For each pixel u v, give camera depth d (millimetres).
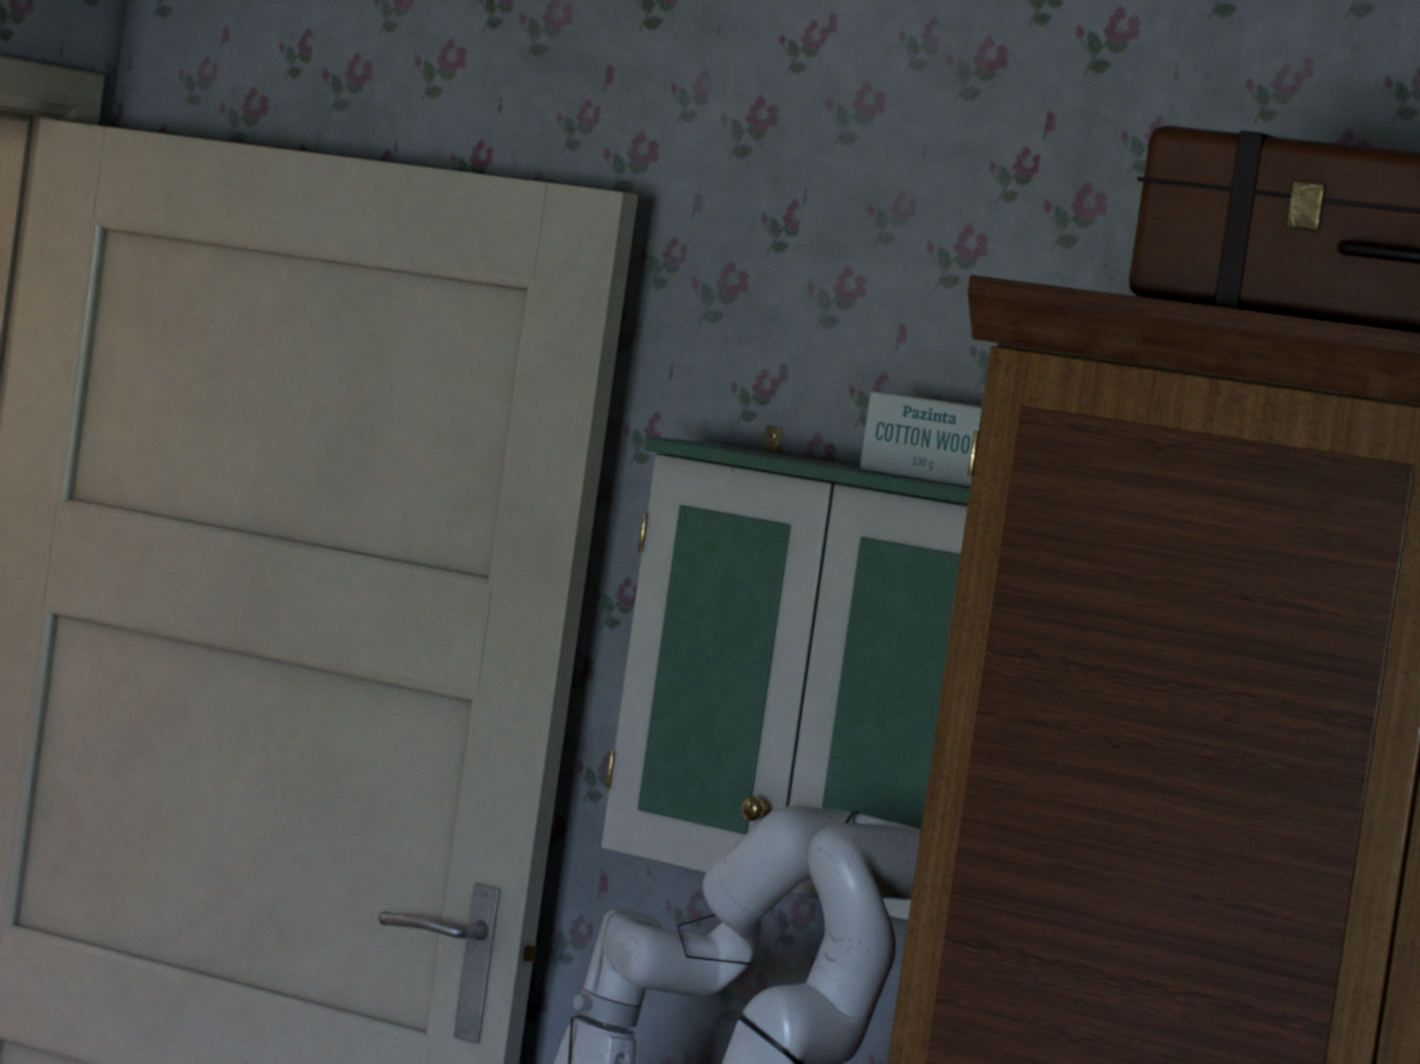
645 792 5011
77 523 5563
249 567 5409
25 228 5681
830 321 5078
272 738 5406
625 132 5257
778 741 4908
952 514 4780
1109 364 4214
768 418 5126
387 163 5301
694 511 4980
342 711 5347
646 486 5227
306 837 5374
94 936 5558
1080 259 4883
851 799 4846
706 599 4967
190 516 5483
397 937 5296
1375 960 4034
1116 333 4189
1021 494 4265
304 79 5557
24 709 5607
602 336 5125
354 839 5334
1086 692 4217
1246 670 4116
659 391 5219
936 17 5001
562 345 5156
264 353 5422
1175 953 4153
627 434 5246
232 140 5626
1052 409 4250
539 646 5167
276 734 5402
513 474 5192
